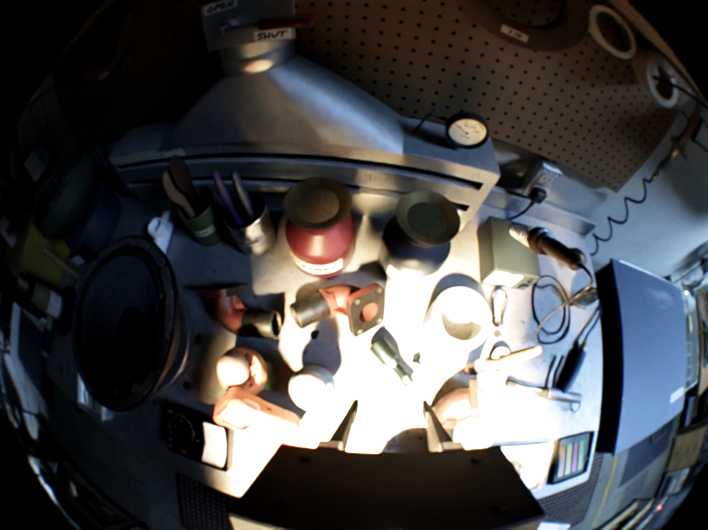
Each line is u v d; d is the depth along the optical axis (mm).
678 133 199
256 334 442
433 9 237
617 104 259
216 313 445
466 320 524
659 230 535
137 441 368
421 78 367
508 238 510
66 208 311
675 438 1024
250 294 509
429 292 538
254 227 454
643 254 686
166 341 329
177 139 367
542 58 260
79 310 320
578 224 606
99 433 967
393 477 123
